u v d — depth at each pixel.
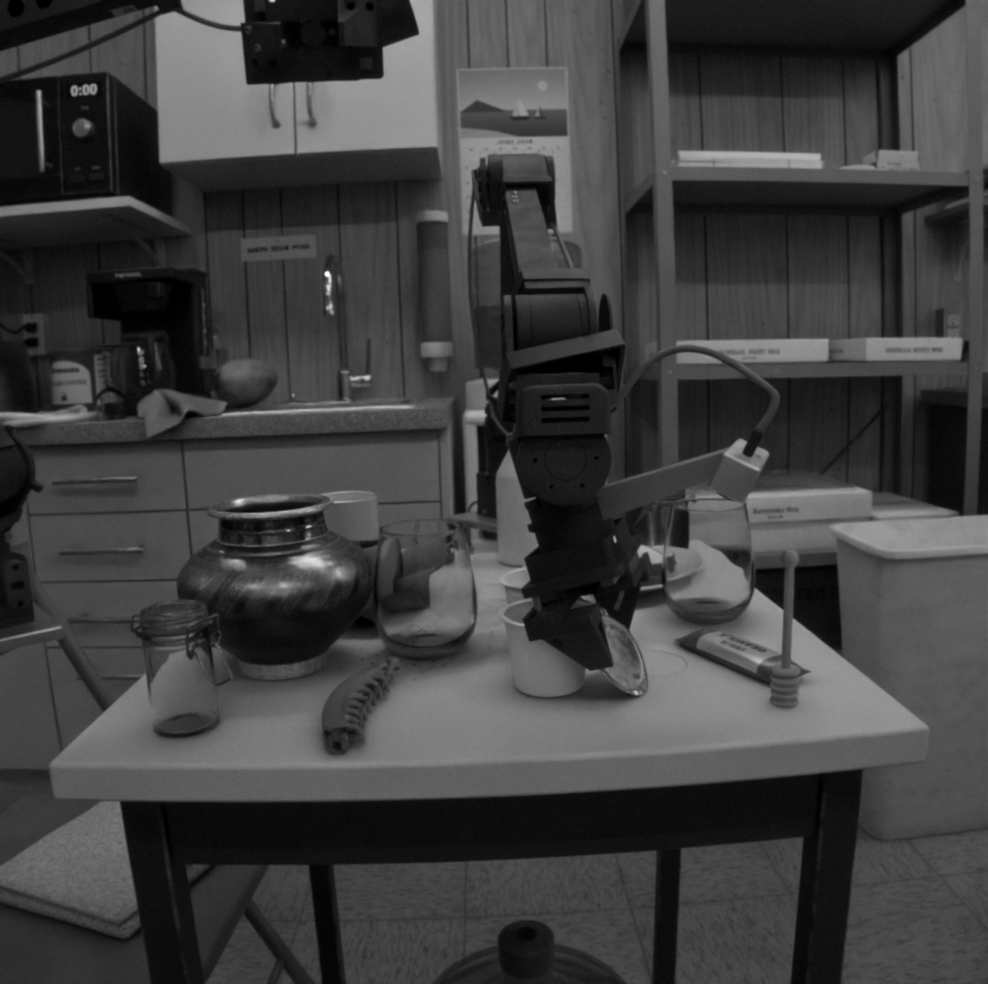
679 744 0.495
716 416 2.141
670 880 1.069
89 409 1.842
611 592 0.556
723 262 2.088
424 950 1.299
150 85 1.992
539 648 0.568
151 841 0.522
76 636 1.606
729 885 1.436
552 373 0.576
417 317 2.090
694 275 2.091
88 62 1.979
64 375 1.818
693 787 0.531
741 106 2.034
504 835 0.533
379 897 1.449
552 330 0.548
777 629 0.703
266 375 1.859
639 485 0.544
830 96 2.034
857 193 1.895
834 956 0.547
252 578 0.577
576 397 0.538
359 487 1.579
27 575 0.730
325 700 0.586
